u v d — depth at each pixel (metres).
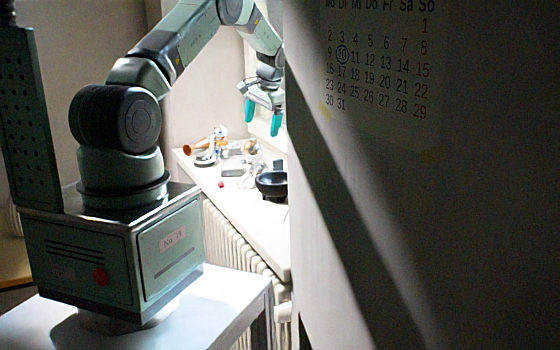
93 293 0.907
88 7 2.144
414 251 0.701
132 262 0.847
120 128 0.846
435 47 0.599
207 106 2.097
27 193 0.905
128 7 2.204
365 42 0.729
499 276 0.565
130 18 2.219
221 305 1.036
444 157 0.614
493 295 0.578
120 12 2.197
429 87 0.620
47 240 0.916
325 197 0.921
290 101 0.995
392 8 0.661
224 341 0.970
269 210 1.441
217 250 1.962
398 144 0.694
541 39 0.472
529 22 0.480
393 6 0.659
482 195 0.569
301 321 1.120
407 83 0.657
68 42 2.150
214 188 1.625
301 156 0.987
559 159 0.474
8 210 1.847
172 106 2.041
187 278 1.000
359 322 0.877
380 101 0.717
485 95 0.543
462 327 0.635
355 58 0.759
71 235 0.885
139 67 0.903
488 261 0.577
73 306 0.957
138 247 0.850
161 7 1.924
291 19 0.936
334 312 0.961
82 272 0.902
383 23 0.683
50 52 2.134
